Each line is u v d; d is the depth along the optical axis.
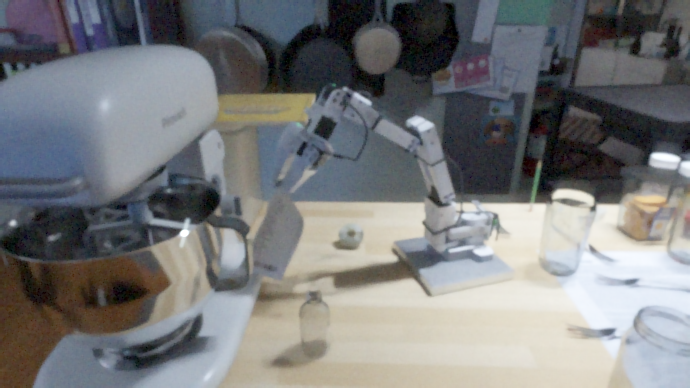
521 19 1.820
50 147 0.347
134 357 0.503
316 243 0.835
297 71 1.793
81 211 0.555
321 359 0.560
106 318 0.421
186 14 1.878
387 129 0.602
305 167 0.584
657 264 0.761
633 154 3.722
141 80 0.420
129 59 0.441
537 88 2.264
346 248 0.817
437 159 0.645
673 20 4.245
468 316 0.636
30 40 1.755
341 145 2.095
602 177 1.808
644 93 1.519
